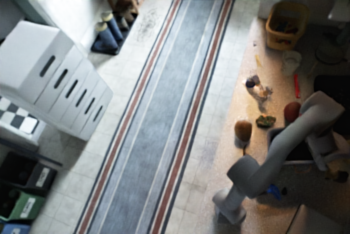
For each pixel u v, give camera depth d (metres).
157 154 1.999
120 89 2.338
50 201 2.008
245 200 0.906
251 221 0.874
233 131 1.023
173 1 2.692
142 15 2.697
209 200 0.930
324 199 0.857
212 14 2.507
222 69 2.219
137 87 2.305
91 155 2.110
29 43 1.529
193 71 2.263
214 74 2.212
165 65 2.350
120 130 2.153
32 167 2.054
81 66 1.803
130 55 2.489
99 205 1.915
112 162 2.044
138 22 2.663
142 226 1.792
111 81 2.398
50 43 1.498
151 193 1.879
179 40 2.446
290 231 0.783
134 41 2.558
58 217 1.940
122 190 1.930
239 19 2.421
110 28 2.407
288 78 1.074
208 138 1.978
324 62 1.056
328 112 0.500
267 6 1.167
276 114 1.018
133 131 2.125
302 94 1.032
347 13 0.835
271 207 0.880
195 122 2.052
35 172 1.849
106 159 2.065
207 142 1.966
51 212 1.967
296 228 0.783
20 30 1.602
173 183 1.879
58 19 2.132
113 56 2.527
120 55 2.514
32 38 1.544
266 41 1.175
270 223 0.859
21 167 2.067
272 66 1.113
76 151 2.154
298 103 0.953
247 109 1.051
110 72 2.447
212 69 2.234
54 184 2.064
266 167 0.462
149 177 1.933
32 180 1.837
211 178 0.962
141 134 2.099
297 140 0.475
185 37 2.447
